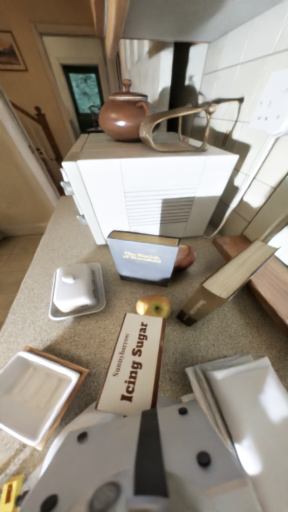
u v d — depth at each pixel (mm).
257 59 330
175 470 67
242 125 395
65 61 3530
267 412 197
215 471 64
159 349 161
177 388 254
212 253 487
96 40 3368
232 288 185
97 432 99
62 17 2000
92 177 316
